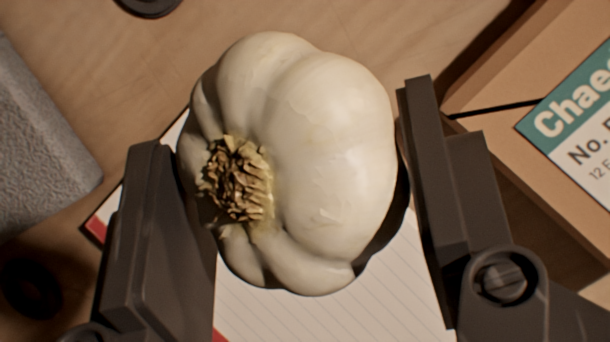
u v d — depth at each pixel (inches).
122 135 15.47
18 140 15.26
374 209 4.68
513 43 11.01
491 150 11.68
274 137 4.68
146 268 4.78
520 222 13.56
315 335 15.59
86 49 14.82
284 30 13.35
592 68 10.63
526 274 4.10
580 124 11.03
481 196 4.71
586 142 11.12
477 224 4.58
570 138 11.16
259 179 4.86
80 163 15.40
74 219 16.91
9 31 15.20
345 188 4.62
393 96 13.26
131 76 14.77
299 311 15.44
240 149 4.88
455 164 4.94
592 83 10.72
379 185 4.68
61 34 14.84
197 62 14.17
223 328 16.31
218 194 5.14
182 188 5.73
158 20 14.04
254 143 4.84
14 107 14.91
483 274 4.18
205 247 5.95
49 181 15.49
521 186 11.95
